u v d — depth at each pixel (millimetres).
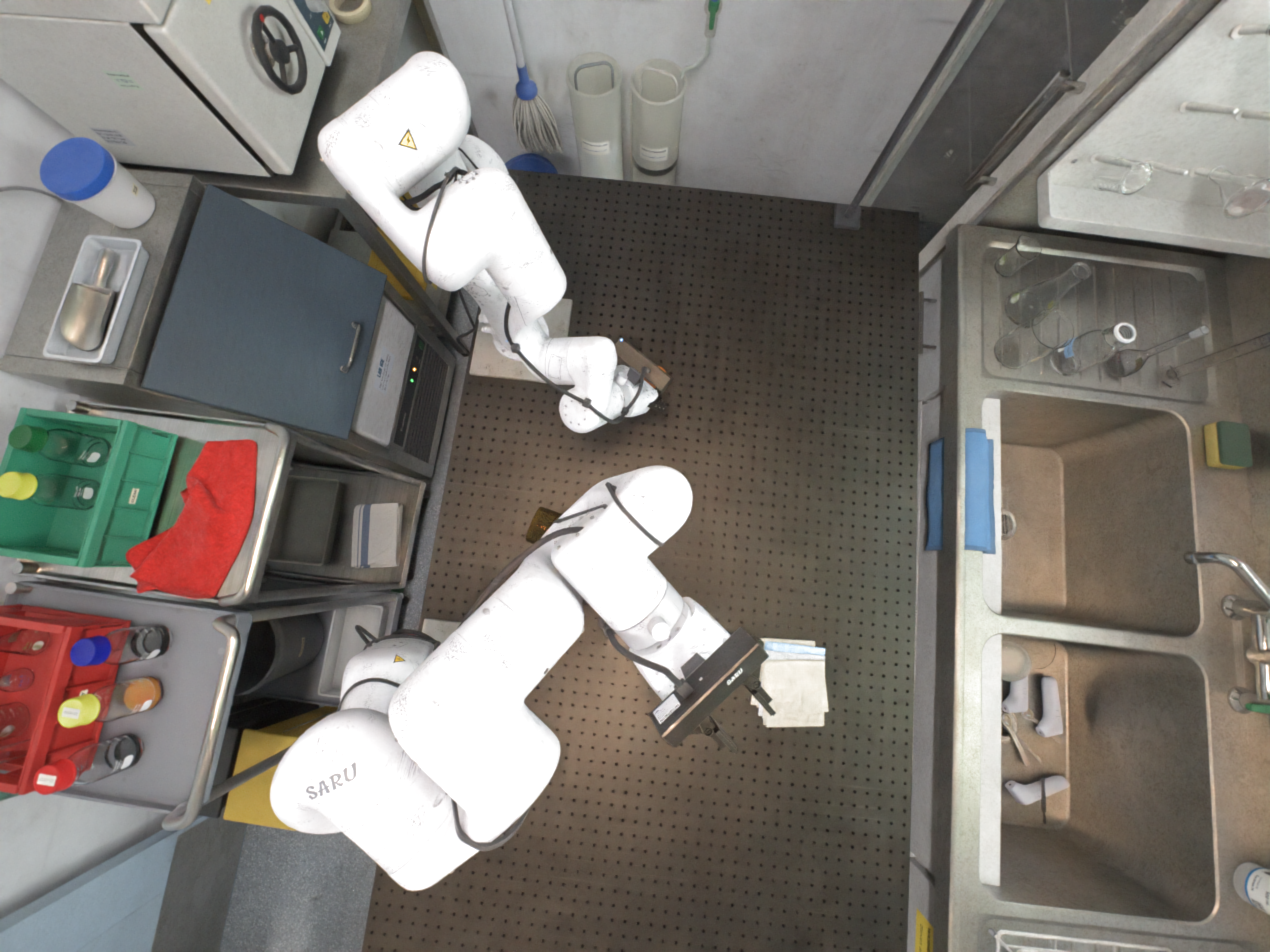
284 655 1433
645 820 915
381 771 391
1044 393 1018
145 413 1070
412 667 583
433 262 506
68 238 1005
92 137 1011
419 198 553
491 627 388
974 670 919
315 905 1630
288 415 1158
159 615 996
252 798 1313
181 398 1023
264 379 1122
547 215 1140
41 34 788
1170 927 842
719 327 1098
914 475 1035
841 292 1109
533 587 408
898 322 1097
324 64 1112
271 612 1071
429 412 1748
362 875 1647
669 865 902
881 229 1138
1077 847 1069
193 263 1027
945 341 1085
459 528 1011
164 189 1026
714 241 1130
